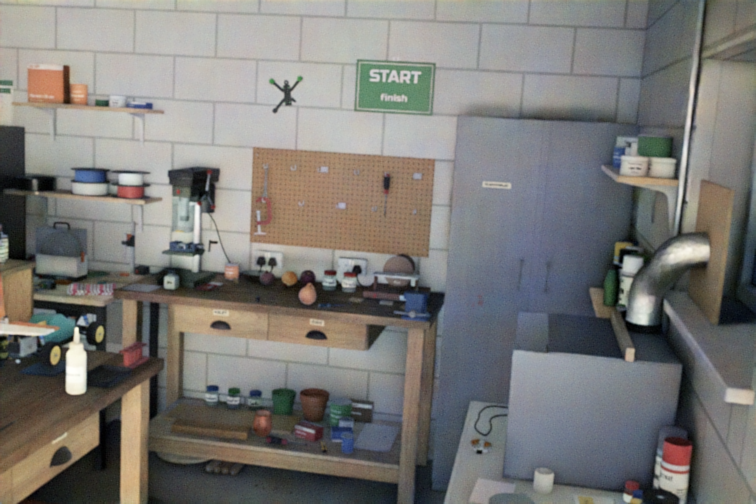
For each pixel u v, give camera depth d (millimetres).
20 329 2488
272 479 4278
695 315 2349
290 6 4423
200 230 4488
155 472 4280
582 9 4164
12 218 4738
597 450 2269
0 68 4768
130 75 4635
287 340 4035
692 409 2266
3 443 2247
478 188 3980
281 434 4330
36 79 4634
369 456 4117
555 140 3886
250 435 4293
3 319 3151
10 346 2663
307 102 4478
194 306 4097
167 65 4589
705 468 2053
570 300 3976
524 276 3999
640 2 4111
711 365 1858
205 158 4623
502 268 4012
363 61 4387
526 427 2296
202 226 4681
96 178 4582
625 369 2226
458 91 4328
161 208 4710
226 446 4182
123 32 4606
